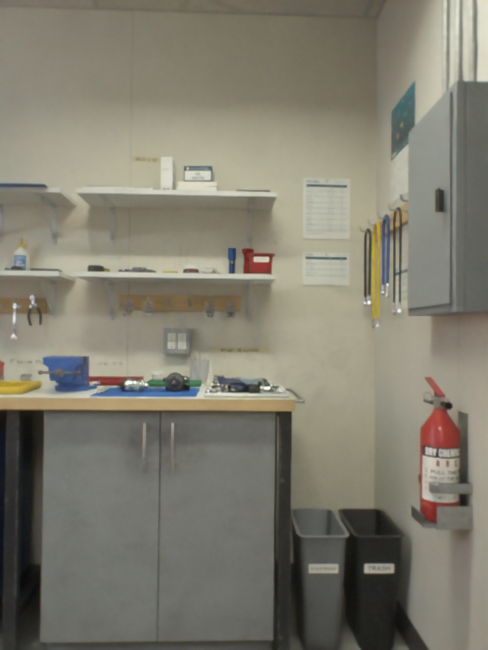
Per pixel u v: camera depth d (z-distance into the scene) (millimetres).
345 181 2442
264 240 2428
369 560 1905
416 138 1643
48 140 2401
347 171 2447
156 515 1793
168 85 2424
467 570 1490
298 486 2414
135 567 1788
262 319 2421
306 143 2442
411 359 1960
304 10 2411
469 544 1480
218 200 2266
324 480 2419
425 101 1851
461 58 1568
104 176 2407
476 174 1377
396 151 2152
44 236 2393
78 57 2412
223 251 2420
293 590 2364
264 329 2421
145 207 2409
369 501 2424
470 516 1460
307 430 2420
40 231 2393
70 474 1786
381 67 2390
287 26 2448
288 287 2428
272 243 2429
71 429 1788
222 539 1800
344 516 2106
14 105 2399
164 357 2403
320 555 1899
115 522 1788
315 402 2423
